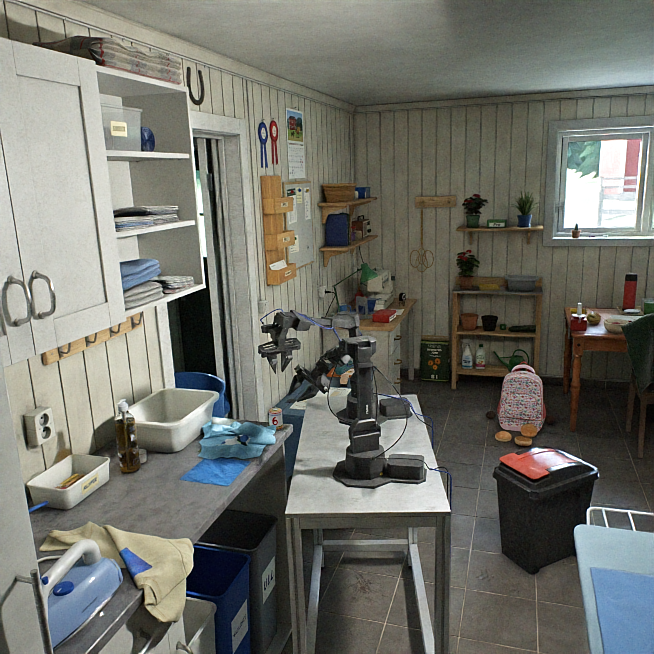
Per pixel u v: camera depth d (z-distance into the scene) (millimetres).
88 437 2071
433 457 2059
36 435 1794
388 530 3139
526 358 5157
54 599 1244
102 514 1701
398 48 2788
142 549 1502
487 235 5008
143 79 1825
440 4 2081
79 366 2014
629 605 1300
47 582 1203
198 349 4867
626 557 1466
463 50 2888
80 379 2021
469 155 4899
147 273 1898
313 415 2458
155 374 2442
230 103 2970
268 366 3558
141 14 2073
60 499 1720
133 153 1812
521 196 4857
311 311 4263
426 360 5310
